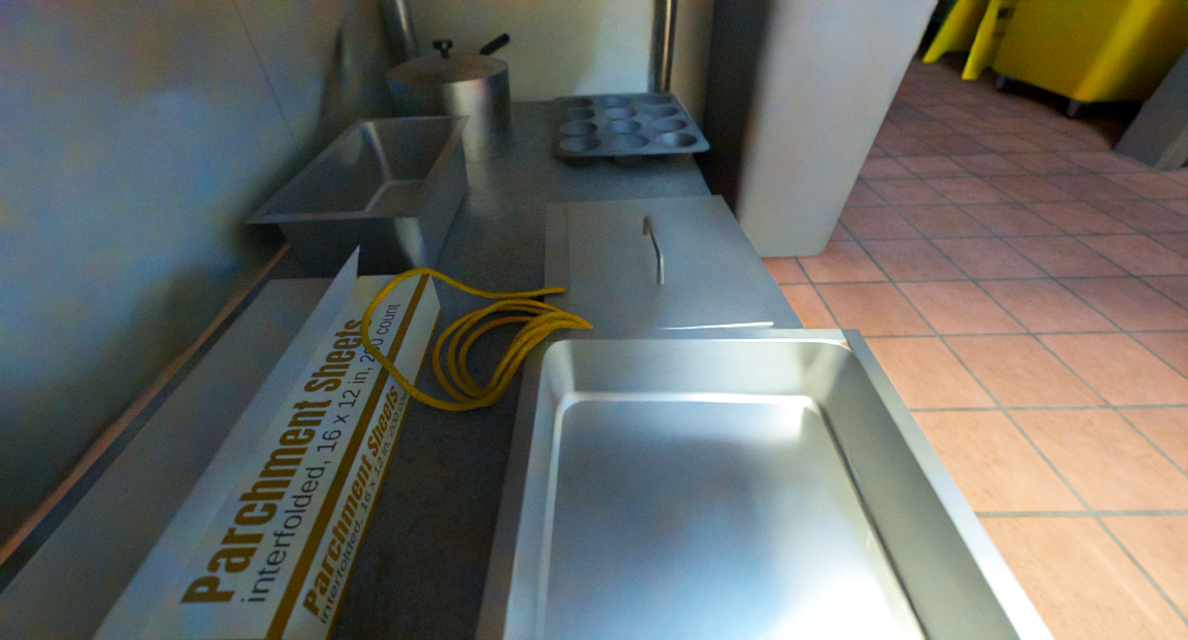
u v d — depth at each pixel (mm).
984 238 983
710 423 375
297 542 264
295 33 697
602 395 398
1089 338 746
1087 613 456
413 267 520
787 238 917
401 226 483
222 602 241
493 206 686
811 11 654
